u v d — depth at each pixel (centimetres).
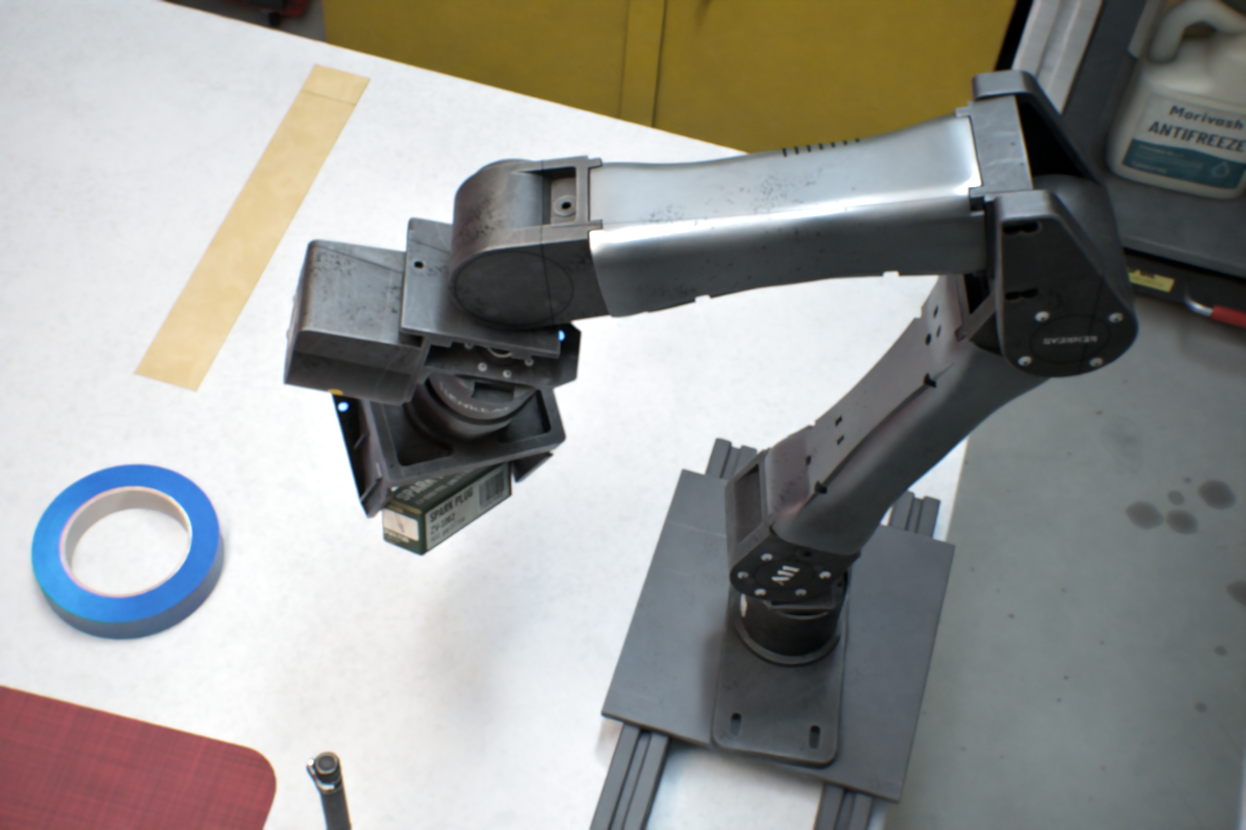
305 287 82.1
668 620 110.1
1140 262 229.3
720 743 104.4
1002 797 198.3
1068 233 73.4
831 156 77.2
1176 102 215.8
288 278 128.7
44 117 136.4
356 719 108.8
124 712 108.0
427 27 237.1
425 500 98.7
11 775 105.0
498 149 137.5
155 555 114.6
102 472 115.2
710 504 115.3
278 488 118.2
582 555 116.7
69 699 108.3
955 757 200.9
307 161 135.4
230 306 126.8
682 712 106.5
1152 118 219.0
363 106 139.3
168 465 118.7
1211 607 214.7
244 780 105.8
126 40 141.9
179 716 108.1
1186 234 223.5
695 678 107.9
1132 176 227.4
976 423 87.9
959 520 219.8
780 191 76.5
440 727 108.8
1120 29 194.3
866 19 214.0
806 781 108.3
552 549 116.8
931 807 197.1
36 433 119.4
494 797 106.4
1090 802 198.7
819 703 106.3
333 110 138.8
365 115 138.7
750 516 98.9
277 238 130.8
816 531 95.3
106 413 120.8
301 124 137.7
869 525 95.3
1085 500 222.7
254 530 116.1
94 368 122.9
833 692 106.8
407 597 114.0
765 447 122.7
